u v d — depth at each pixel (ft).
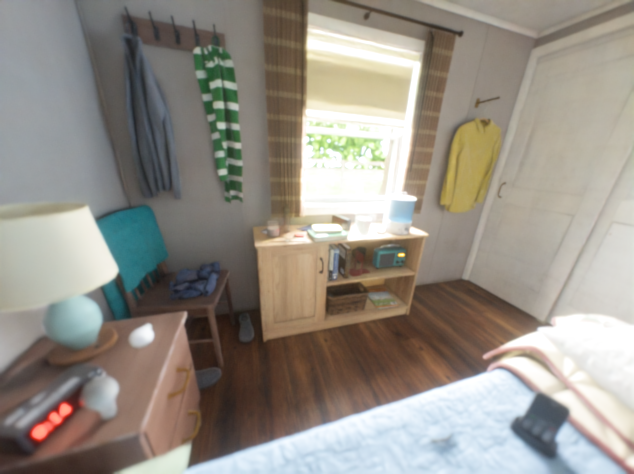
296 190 5.051
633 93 4.454
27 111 2.464
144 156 3.916
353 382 4.268
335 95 4.936
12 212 1.917
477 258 7.829
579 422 1.780
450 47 4.933
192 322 5.587
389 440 1.665
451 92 5.637
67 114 3.030
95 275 1.943
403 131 5.816
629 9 4.394
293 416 3.659
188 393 2.838
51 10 2.883
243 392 3.993
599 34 4.760
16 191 2.285
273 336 5.187
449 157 6.031
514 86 6.116
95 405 1.538
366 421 1.789
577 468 1.551
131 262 3.747
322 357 4.776
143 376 2.018
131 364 2.125
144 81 3.666
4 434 1.397
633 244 4.670
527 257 6.402
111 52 3.646
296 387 4.125
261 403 3.829
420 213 6.310
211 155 4.581
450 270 8.030
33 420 1.475
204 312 3.982
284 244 4.350
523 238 6.464
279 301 4.859
